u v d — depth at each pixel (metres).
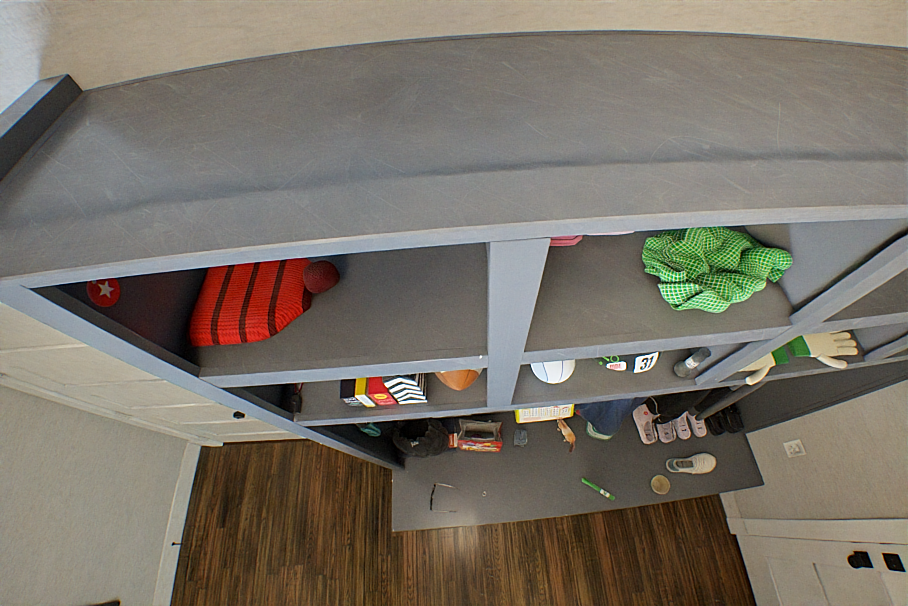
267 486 2.358
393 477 1.979
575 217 0.222
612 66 0.376
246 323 0.562
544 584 2.051
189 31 0.379
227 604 1.988
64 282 0.300
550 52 0.394
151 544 1.951
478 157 0.295
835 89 0.362
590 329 0.569
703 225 0.315
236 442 2.507
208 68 0.408
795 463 1.672
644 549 2.127
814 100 0.347
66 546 1.460
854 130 0.319
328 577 2.082
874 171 0.247
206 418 1.941
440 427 1.804
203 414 1.864
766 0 0.396
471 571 2.097
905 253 0.385
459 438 1.821
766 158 0.293
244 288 0.593
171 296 0.542
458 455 2.035
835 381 1.427
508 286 0.379
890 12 0.401
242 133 0.327
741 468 1.943
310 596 2.026
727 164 0.249
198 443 2.431
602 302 0.595
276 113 0.343
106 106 0.380
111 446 1.803
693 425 2.059
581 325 0.573
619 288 0.608
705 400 1.720
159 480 2.099
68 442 1.564
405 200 0.233
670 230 0.674
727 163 0.249
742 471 1.935
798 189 0.235
